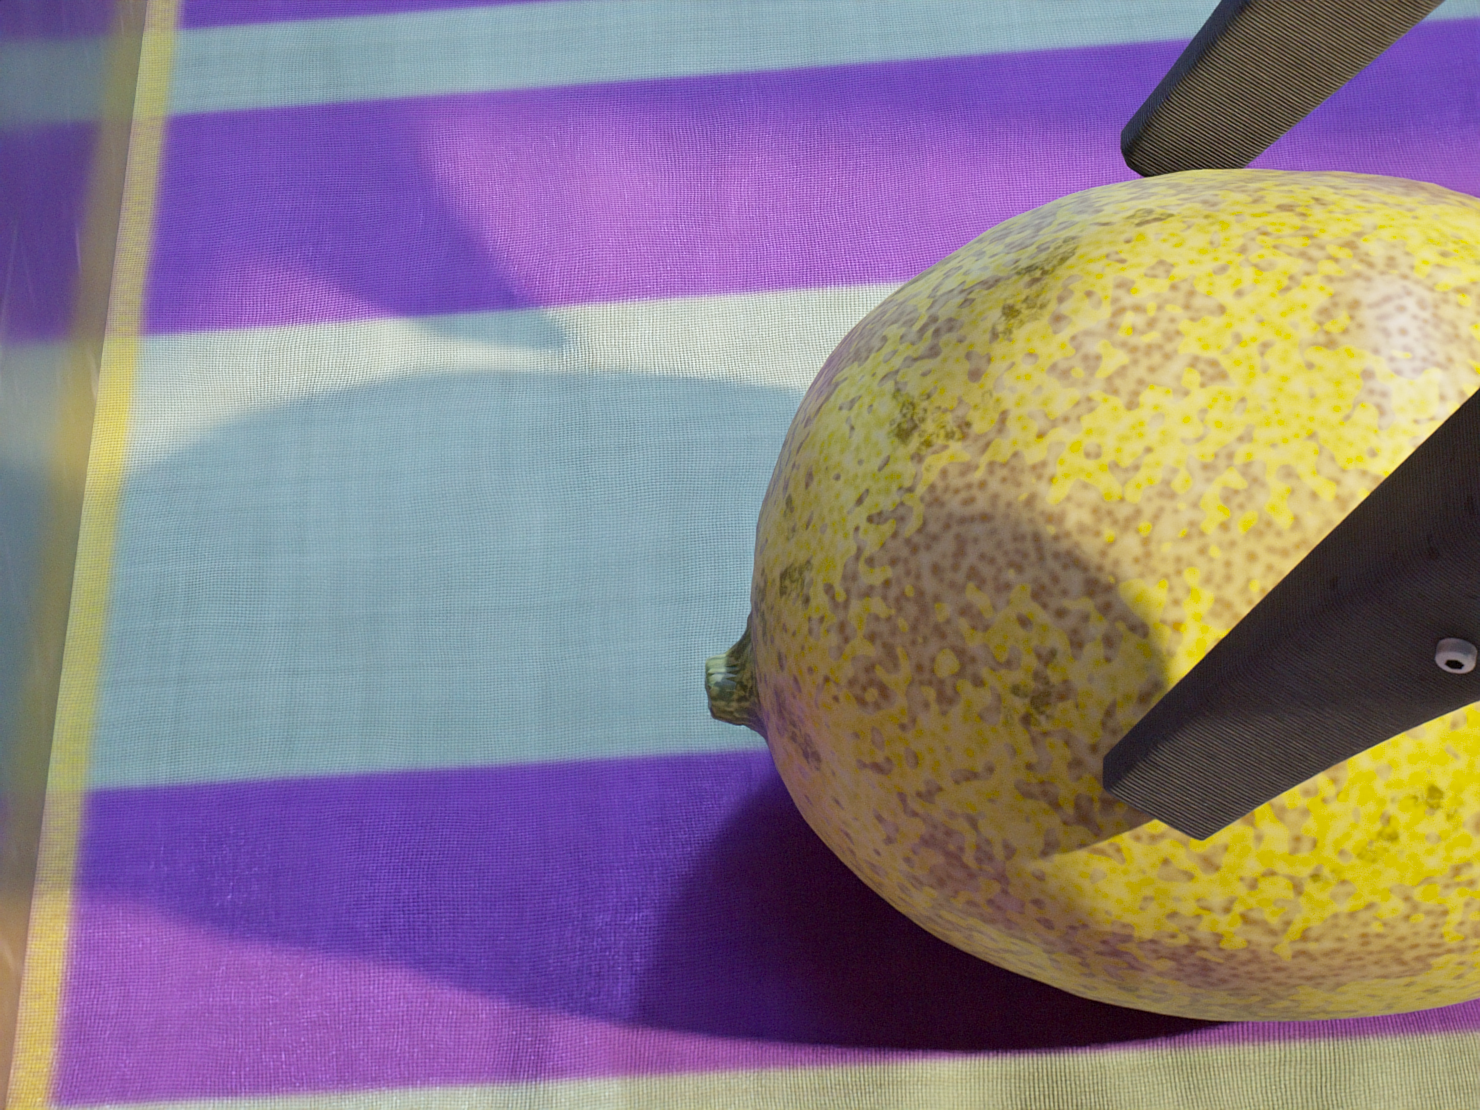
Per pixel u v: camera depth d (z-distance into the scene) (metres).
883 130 0.419
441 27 0.439
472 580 0.377
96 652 0.376
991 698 0.293
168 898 0.353
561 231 0.412
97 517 0.389
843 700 0.302
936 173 0.413
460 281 0.408
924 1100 0.329
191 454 0.394
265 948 0.348
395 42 0.438
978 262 0.316
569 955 0.343
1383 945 0.294
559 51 0.434
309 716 0.367
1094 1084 0.328
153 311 0.410
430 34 0.439
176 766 0.364
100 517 0.389
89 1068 0.340
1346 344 0.294
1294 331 0.295
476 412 0.394
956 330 0.307
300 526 0.385
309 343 0.404
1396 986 0.301
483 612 0.374
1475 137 0.408
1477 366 0.293
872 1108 0.328
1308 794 0.287
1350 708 0.268
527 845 0.353
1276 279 0.299
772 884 0.347
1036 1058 0.330
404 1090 0.335
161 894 0.353
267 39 0.441
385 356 0.401
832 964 0.340
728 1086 0.332
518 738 0.362
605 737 0.361
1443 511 0.250
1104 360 0.296
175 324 0.408
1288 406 0.291
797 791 0.314
